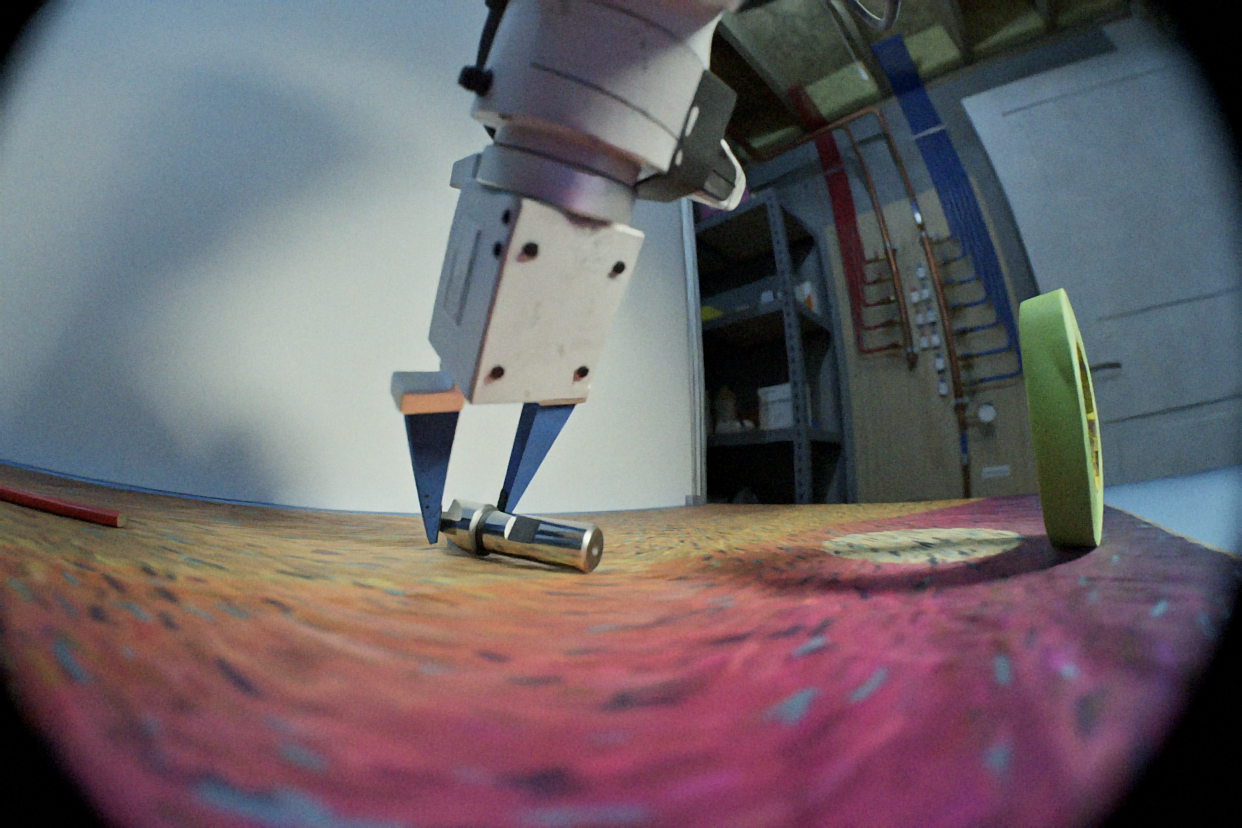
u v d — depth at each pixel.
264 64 0.359
